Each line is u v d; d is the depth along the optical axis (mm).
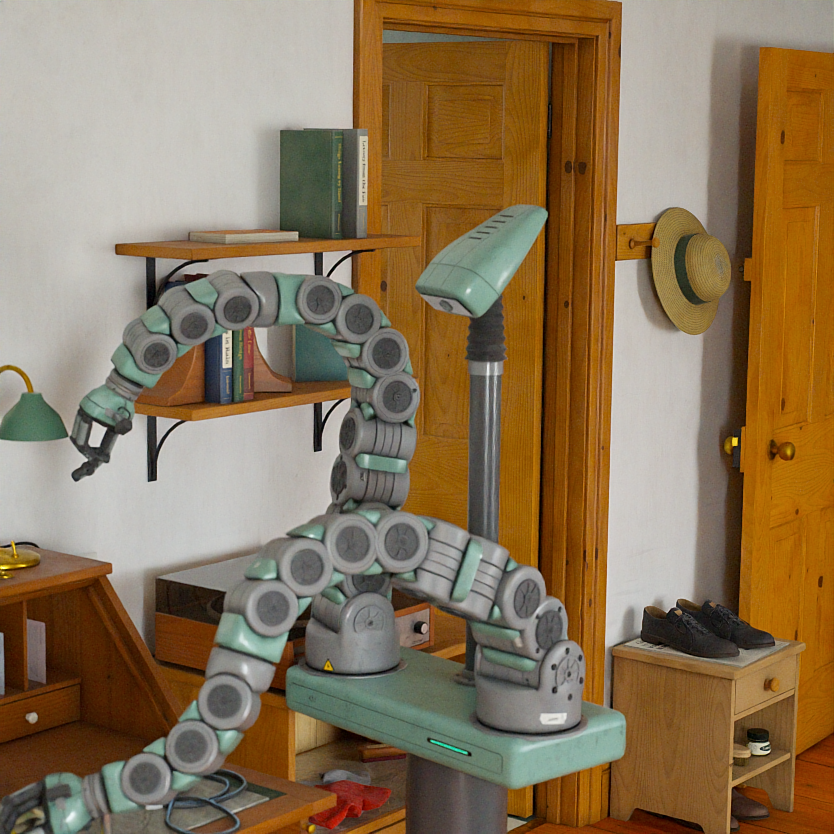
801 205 5349
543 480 5038
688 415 5335
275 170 3947
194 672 3633
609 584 5102
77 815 2707
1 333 3436
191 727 2704
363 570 2794
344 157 3900
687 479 5365
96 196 3578
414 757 3238
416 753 3134
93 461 3227
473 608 2884
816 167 5405
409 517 2823
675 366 5255
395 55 5098
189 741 2696
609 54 4827
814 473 5592
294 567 2746
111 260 3622
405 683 3272
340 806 3715
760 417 5248
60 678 3372
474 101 4977
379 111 4166
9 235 3428
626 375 5066
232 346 3641
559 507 4994
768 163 5142
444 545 2854
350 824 3706
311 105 4012
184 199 3754
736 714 4928
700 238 5080
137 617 3767
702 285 5055
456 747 3054
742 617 5327
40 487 3542
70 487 3599
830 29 5761
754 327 5211
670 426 5266
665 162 5112
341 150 3838
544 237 4936
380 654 3322
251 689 2731
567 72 4840
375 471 3314
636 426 5129
